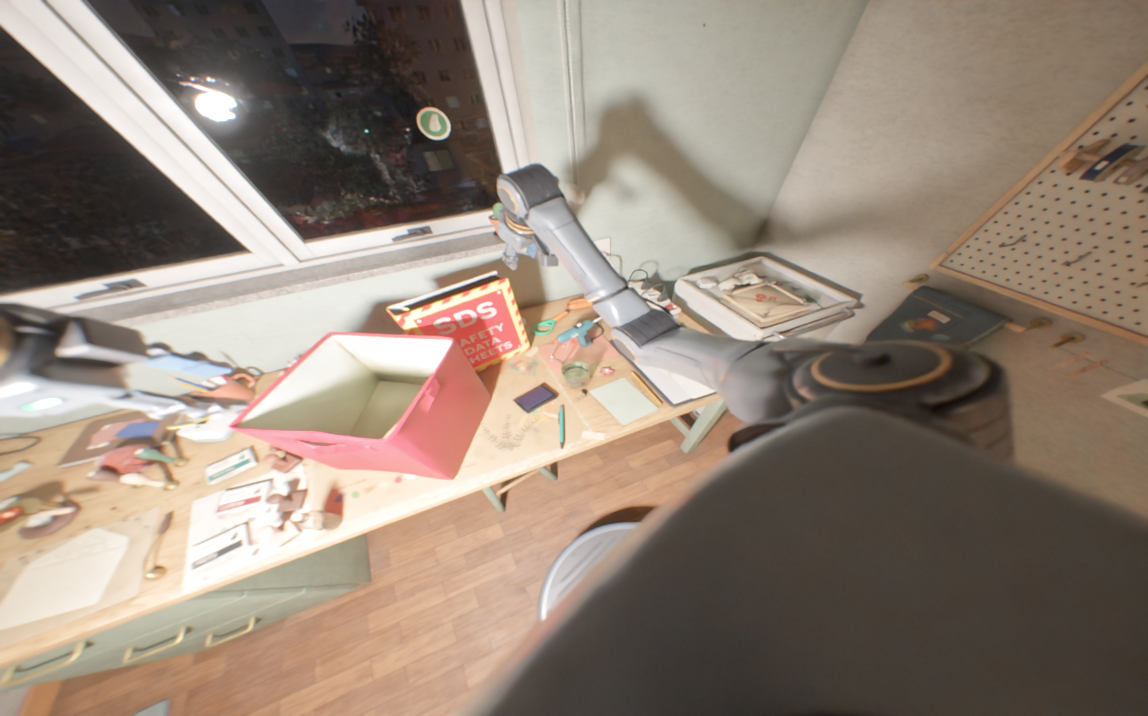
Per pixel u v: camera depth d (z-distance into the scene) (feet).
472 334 2.727
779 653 0.258
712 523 0.328
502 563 3.958
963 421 0.543
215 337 2.797
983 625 0.266
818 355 0.835
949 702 0.237
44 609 1.891
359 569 3.779
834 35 2.733
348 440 1.689
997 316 2.662
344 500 2.285
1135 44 1.848
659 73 2.473
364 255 2.933
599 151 2.766
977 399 0.537
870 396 0.601
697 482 0.382
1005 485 0.344
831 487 0.349
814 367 0.734
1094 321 2.357
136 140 1.957
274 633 3.564
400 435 1.706
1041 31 2.066
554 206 1.472
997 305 2.812
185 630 2.483
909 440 0.384
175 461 2.484
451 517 4.362
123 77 1.769
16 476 2.515
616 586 0.297
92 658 2.301
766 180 3.723
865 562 0.300
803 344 0.890
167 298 2.548
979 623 0.267
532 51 2.106
